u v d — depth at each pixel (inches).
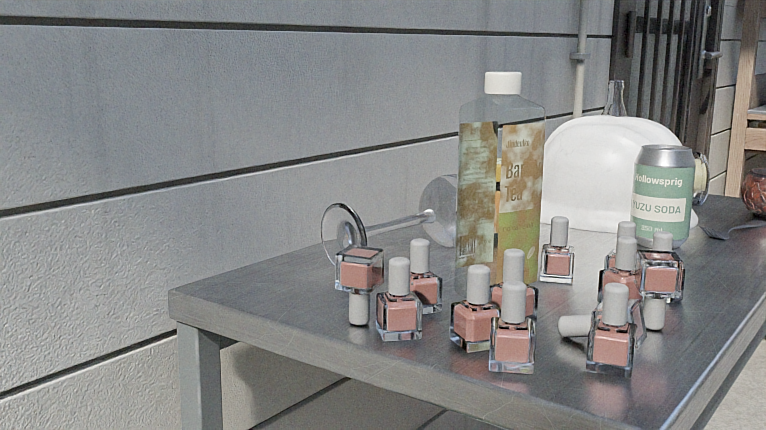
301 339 24.85
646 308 24.93
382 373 23.06
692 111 90.95
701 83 92.58
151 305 29.45
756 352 103.89
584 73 61.29
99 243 27.23
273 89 33.24
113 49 26.65
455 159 46.63
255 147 32.82
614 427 18.92
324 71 35.79
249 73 31.97
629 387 20.82
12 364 25.17
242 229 32.84
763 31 115.86
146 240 28.86
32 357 25.72
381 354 23.01
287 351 25.33
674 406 19.76
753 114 99.39
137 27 27.73
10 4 23.56
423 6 41.68
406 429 46.17
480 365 22.15
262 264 31.91
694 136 93.21
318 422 39.00
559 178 39.63
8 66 23.76
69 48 25.32
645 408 19.63
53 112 25.16
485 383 21.04
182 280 30.53
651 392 20.54
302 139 35.18
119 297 28.22
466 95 46.68
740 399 90.10
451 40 44.45
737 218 41.15
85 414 27.70
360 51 37.77
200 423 29.15
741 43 99.20
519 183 26.28
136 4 27.16
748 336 26.44
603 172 38.12
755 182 41.07
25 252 25.02
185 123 29.62
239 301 27.37
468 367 22.00
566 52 57.89
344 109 37.36
